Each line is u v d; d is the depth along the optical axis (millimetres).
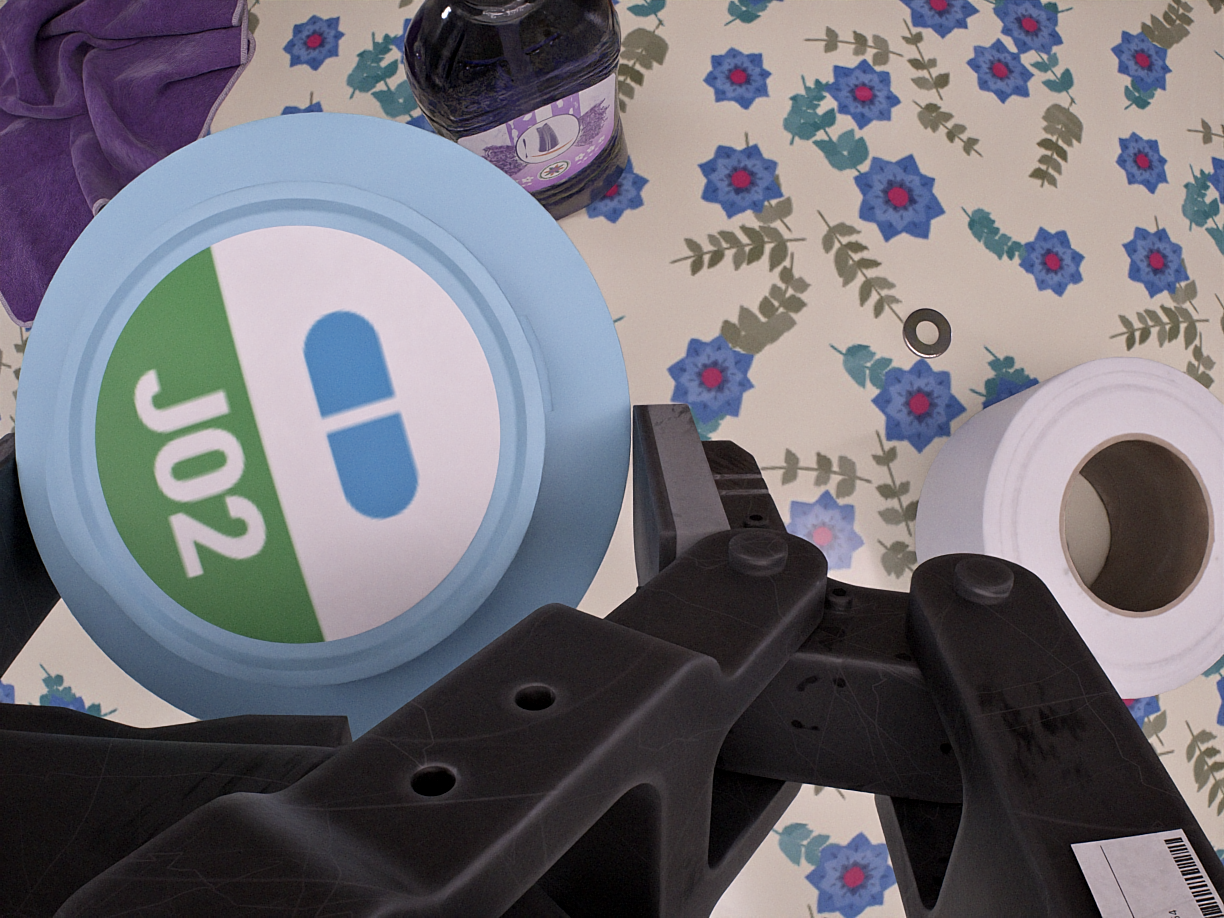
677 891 68
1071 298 507
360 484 102
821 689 78
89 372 95
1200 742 481
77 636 495
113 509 97
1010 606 74
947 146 517
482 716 55
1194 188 514
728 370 505
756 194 515
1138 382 395
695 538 89
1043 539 389
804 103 520
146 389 97
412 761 51
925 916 68
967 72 522
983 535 392
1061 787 54
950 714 66
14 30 490
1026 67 522
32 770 56
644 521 107
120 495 97
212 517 99
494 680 58
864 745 79
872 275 510
